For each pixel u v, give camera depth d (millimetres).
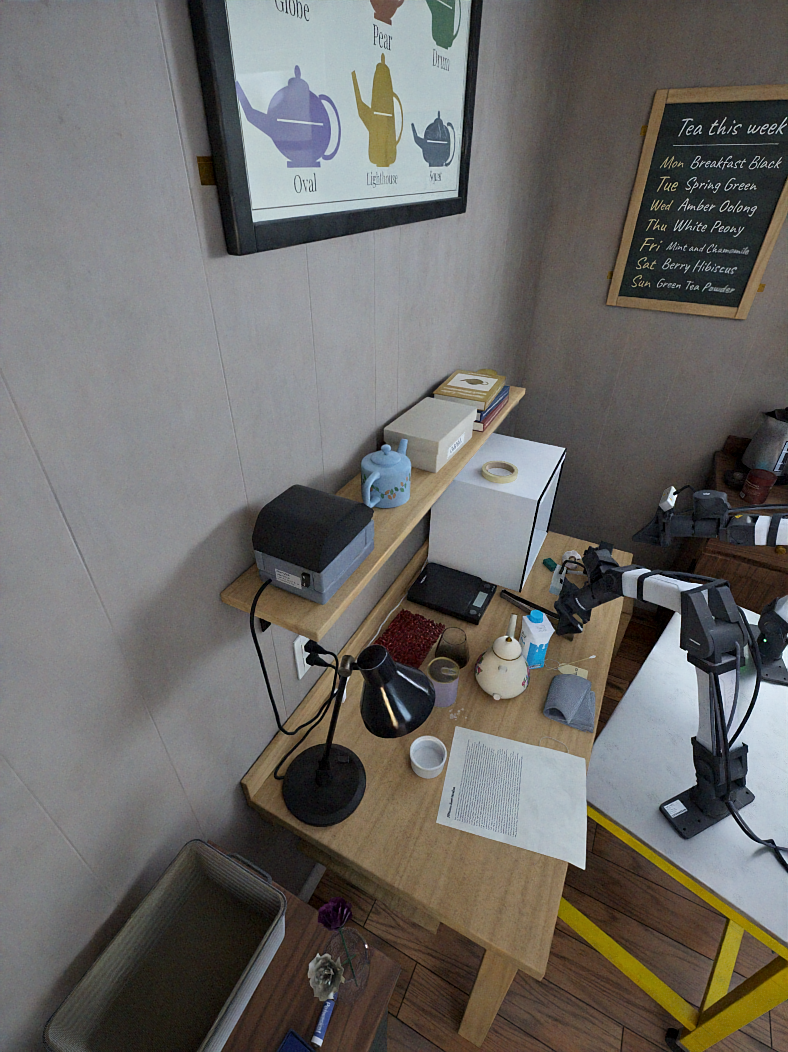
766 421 1755
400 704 793
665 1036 1273
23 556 497
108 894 742
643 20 1522
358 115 745
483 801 1018
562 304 2014
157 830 803
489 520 1433
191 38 505
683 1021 1178
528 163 1520
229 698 881
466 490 1417
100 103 448
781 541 1218
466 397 1236
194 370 621
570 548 1690
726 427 1972
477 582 1505
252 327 688
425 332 1192
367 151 787
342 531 736
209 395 653
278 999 746
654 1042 1286
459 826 979
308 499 763
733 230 1661
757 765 1128
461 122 1039
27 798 575
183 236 557
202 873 856
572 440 2277
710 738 987
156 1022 720
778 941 884
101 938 754
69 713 595
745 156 1561
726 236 1676
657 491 2219
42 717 564
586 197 1805
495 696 1165
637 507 2297
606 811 1046
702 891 957
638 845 1021
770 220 1609
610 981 1381
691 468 2107
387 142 828
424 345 1207
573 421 2231
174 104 509
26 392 459
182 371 605
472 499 1423
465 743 1119
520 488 1380
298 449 862
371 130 782
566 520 2495
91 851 687
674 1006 1186
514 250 1630
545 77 1448
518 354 2052
